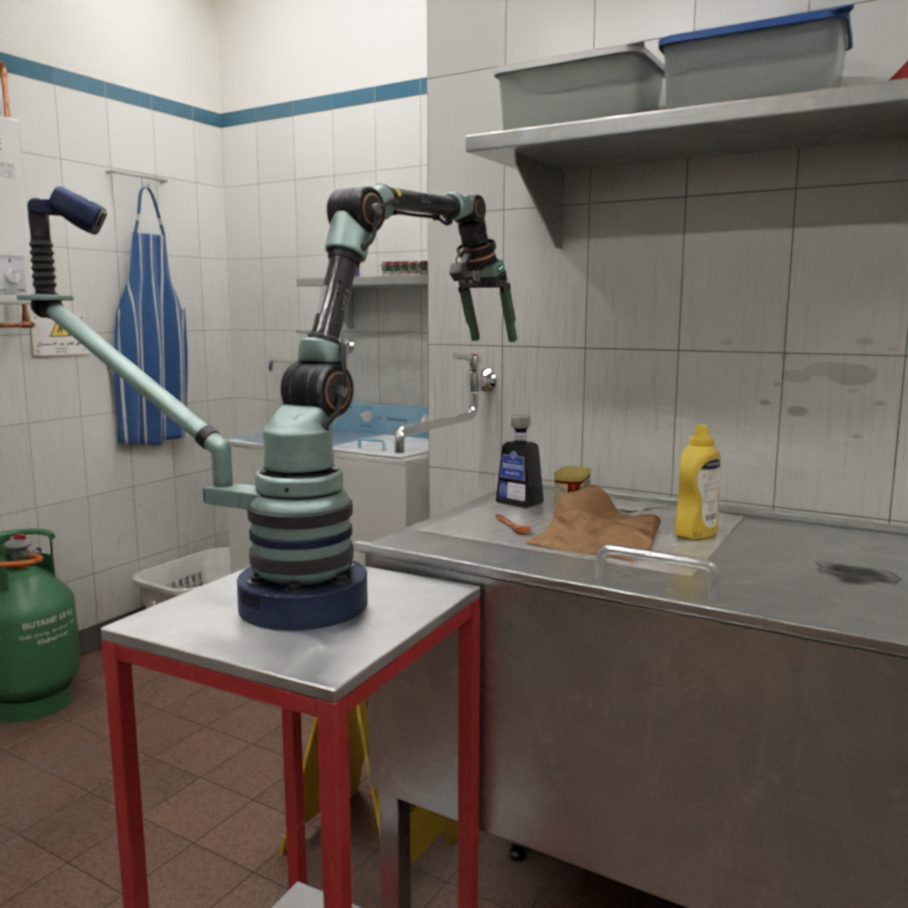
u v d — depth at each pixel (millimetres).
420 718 1270
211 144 3289
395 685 1287
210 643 962
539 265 1724
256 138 3236
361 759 2069
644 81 1390
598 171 1627
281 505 1001
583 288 1680
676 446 1628
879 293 1402
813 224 1440
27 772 2217
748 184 1486
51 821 2004
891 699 909
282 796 2108
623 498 1623
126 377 1126
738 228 1506
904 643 891
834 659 934
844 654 928
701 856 1057
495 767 1209
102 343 1153
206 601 1102
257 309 3370
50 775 2203
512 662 1165
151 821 2004
